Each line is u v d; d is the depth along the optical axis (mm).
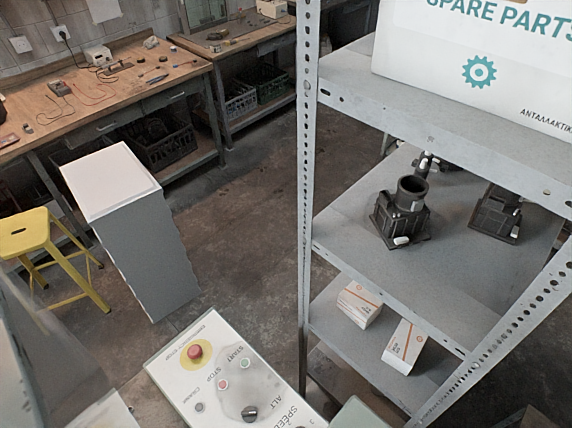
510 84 415
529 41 376
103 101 2046
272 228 2550
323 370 1380
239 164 3050
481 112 452
